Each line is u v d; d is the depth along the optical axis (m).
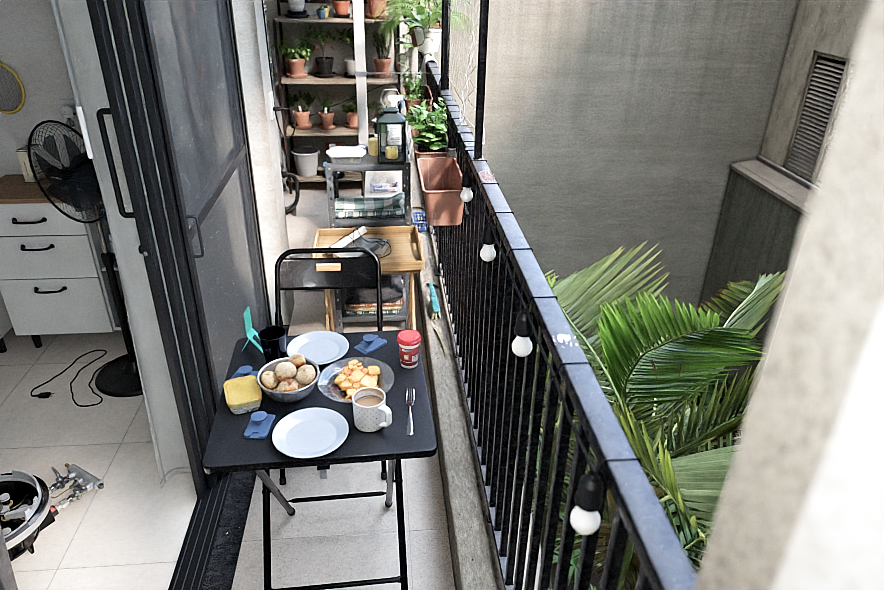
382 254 2.903
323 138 5.490
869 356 0.268
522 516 1.576
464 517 2.132
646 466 1.803
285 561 2.172
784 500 0.329
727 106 6.923
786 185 6.508
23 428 2.737
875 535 0.268
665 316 1.736
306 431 1.670
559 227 7.416
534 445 1.467
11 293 3.064
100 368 3.126
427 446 1.636
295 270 2.501
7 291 3.057
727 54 6.662
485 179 2.006
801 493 0.315
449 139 2.625
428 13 3.203
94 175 2.595
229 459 1.583
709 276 7.813
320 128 5.277
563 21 6.360
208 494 2.422
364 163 3.029
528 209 7.274
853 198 0.275
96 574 2.115
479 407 2.262
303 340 2.038
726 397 1.945
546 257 7.584
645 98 6.799
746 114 6.985
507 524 1.857
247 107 2.954
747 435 0.361
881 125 0.258
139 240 2.050
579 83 6.661
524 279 1.413
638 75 6.679
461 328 2.777
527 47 6.445
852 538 0.281
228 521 2.313
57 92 2.988
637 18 6.412
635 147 7.045
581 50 6.507
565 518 1.188
